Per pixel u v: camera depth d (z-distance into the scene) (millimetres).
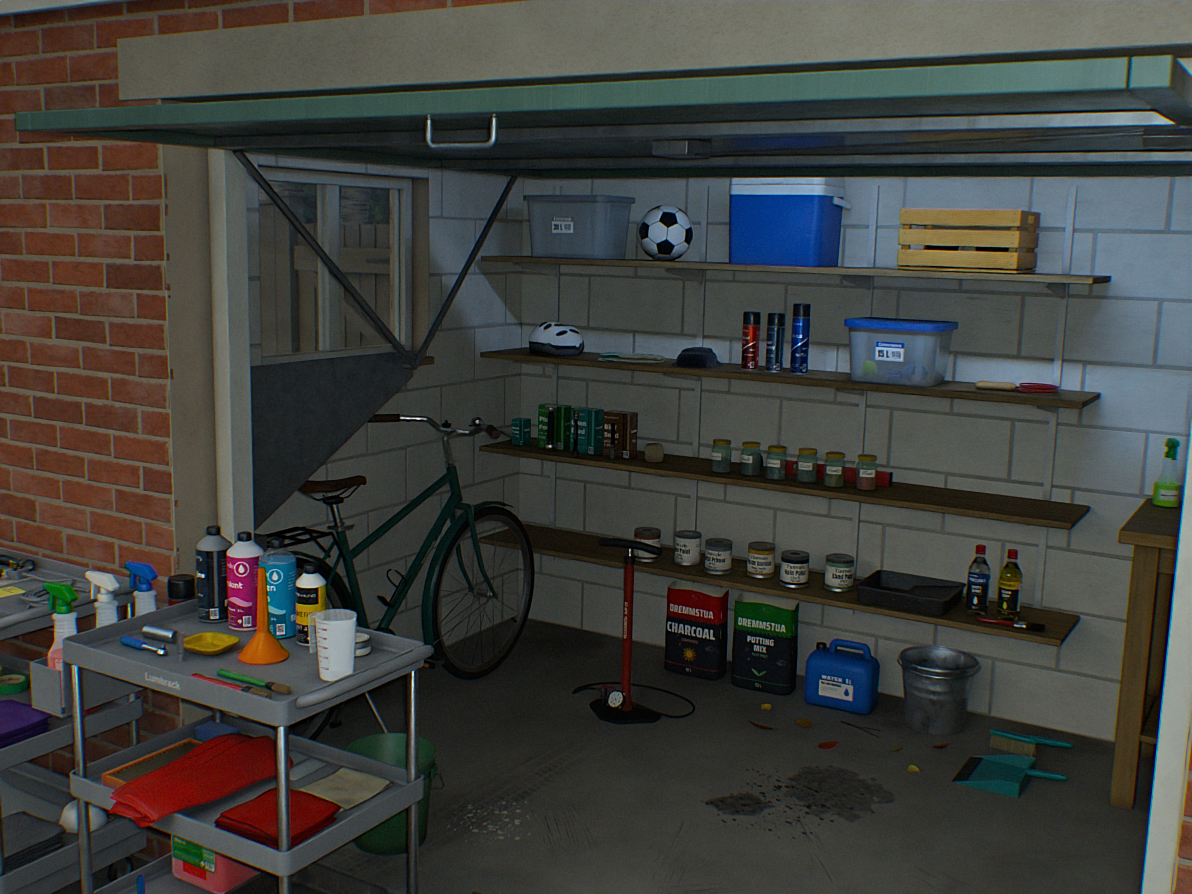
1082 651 4469
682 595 4995
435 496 5149
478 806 3844
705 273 5037
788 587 4712
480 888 3361
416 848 2858
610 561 5035
